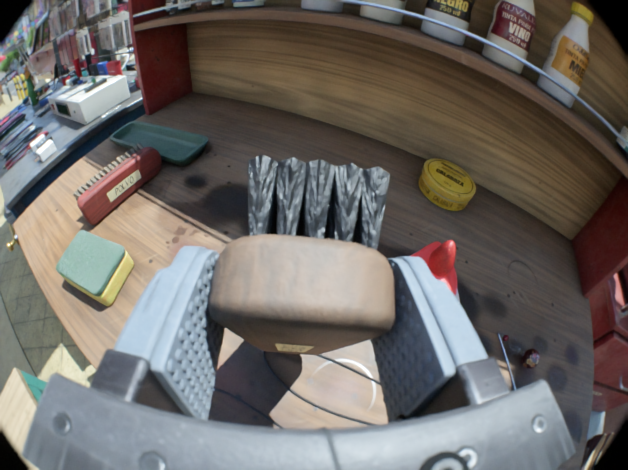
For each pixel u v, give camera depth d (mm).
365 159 430
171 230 305
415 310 63
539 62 226
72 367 729
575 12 105
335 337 71
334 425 192
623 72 123
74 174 365
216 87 546
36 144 365
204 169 383
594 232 296
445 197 356
